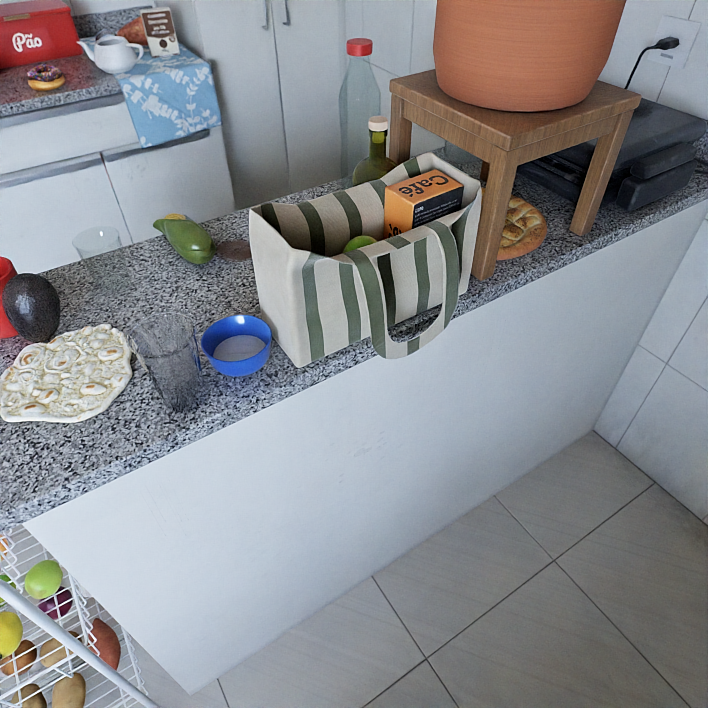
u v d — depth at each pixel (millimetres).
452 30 695
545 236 929
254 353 699
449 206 713
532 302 985
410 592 1399
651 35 1138
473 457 1308
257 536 950
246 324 718
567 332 1158
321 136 2263
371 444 976
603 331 1273
